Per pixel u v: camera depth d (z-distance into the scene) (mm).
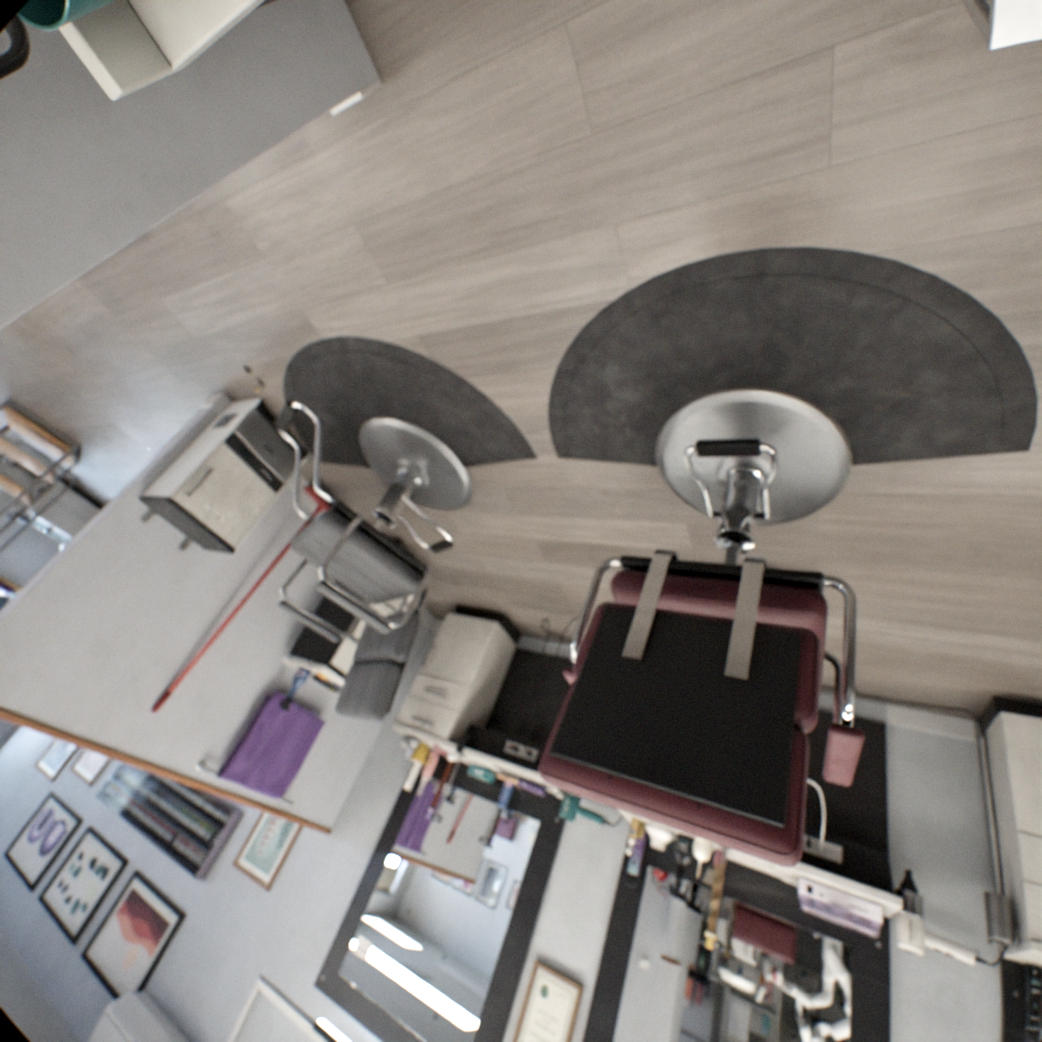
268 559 2694
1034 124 809
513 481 2127
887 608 1871
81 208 685
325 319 1786
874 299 1090
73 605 1986
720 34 869
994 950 1806
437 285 1499
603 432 1705
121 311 2223
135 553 2161
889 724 2362
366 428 2197
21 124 626
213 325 2054
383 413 2078
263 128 898
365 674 1940
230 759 2502
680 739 850
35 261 647
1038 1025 1561
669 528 1985
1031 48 744
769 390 1361
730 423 1459
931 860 2021
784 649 908
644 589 1096
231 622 2535
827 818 2211
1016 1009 1673
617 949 2207
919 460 1356
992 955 1800
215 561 2454
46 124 648
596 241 1227
